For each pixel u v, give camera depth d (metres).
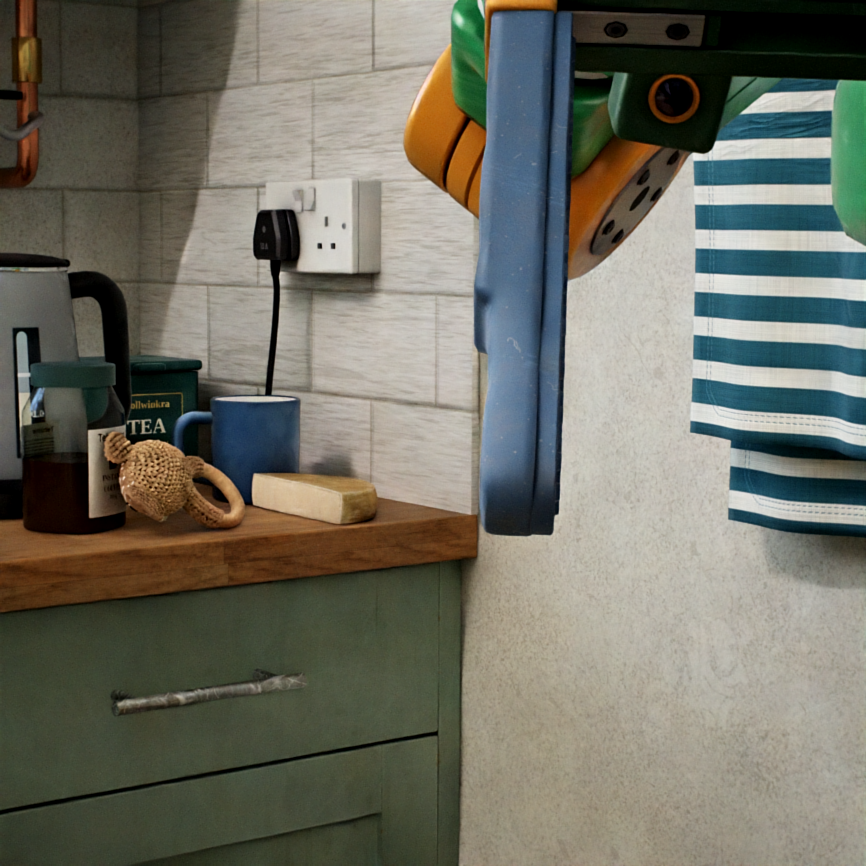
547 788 1.607
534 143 0.319
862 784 1.330
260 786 1.575
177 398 1.937
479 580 1.667
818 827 1.365
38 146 1.954
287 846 1.605
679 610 1.468
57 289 1.651
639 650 1.506
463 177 0.578
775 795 1.397
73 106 2.054
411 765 1.666
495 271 0.306
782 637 1.383
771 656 1.393
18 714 1.439
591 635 1.552
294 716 1.589
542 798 1.614
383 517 1.640
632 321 1.492
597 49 0.359
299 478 1.664
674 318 1.455
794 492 1.298
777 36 0.359
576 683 1.570
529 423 0.290
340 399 1.810
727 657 1.429
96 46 2.064
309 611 1.589
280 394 1.895
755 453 1.336
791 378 1.255
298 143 1.844
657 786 1.498
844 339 1.216
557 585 1.583
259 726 1.569
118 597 1.459
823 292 1.238
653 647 1.493
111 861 1.498
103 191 2.083
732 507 1.357
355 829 1.646
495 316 0.303
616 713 1.532
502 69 0.328
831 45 0.358
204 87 1.981
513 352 0.298
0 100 2.004
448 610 1.679
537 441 0.289
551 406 0.293
